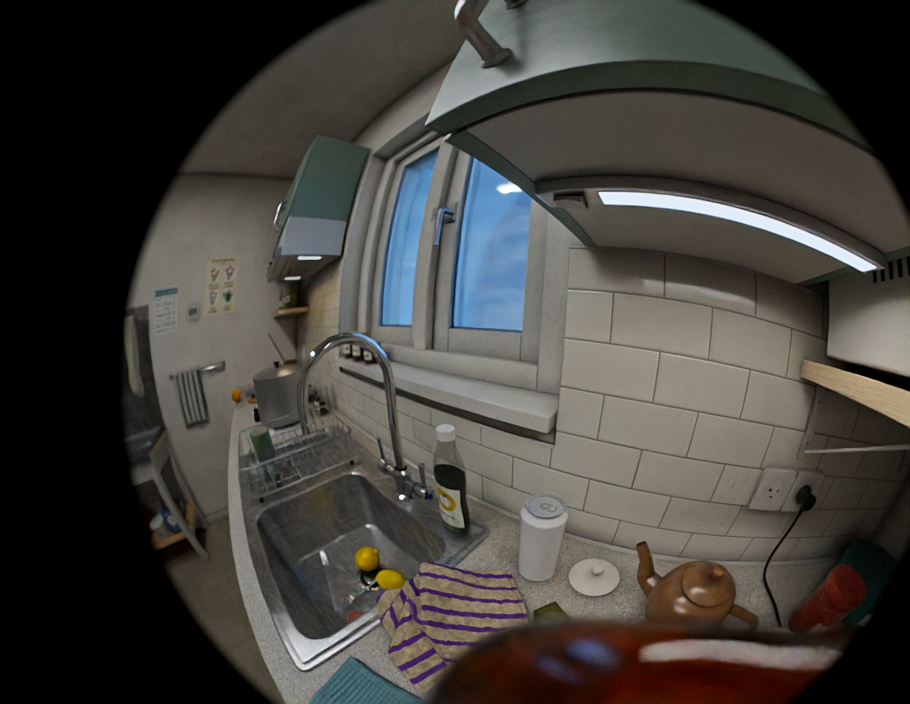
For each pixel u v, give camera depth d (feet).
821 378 0.530
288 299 3.009
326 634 0.560
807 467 0.717
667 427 1.141
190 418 1.393
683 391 1.078
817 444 0.678
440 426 1.339
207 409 1.914
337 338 1.102
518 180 0.538
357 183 2.137
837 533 0.492
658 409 1.151
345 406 2.825
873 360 0.220
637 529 1.292
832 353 0.481
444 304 2.175
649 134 0.258
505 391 1.743
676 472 1.145
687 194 0.385
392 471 1.712
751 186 0.269
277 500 1.087
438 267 2.144
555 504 1.104
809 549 0.632
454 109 0.229
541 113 0.253
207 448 1.819
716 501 1.042
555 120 0.272
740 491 0.964
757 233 0.457
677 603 0.613
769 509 0.835
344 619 0.804
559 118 0.264
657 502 1.214
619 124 0.253
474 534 1.456
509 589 1.025
